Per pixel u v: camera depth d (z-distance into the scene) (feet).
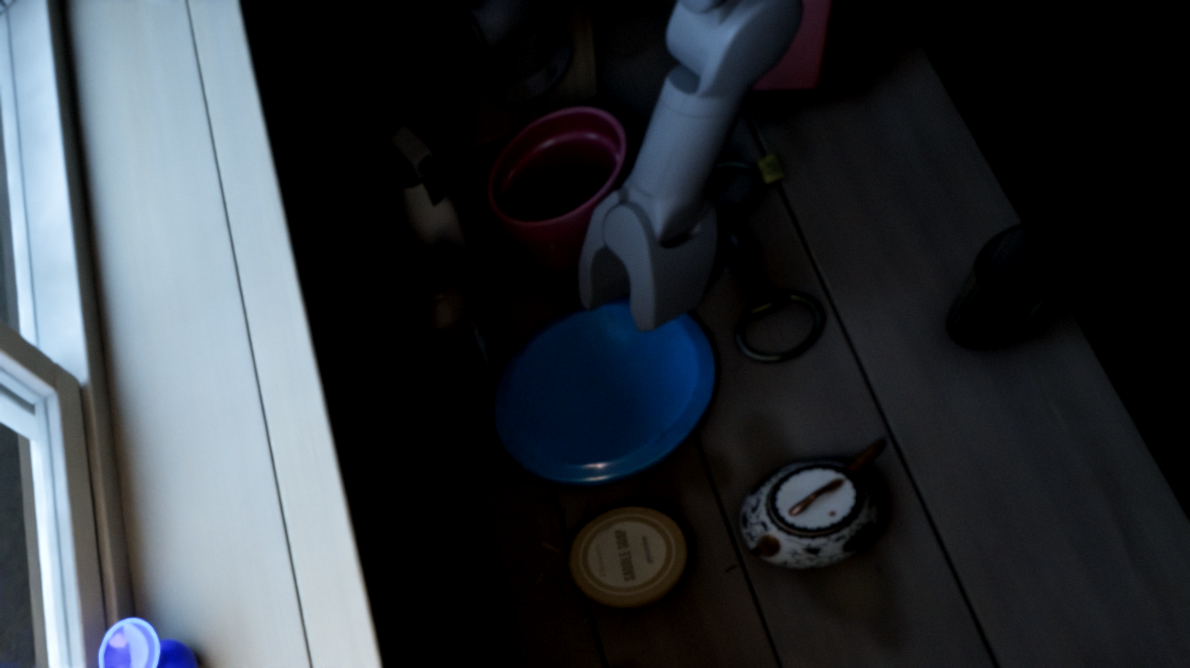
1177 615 2.089
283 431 1.692
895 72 2.651
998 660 2.259
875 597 2.429
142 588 1.823
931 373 2.456
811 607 2.511
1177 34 4.458
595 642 2.828
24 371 1.747
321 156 3.435
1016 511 2.294
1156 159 4.411
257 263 1.813
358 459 2.450
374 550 2.309
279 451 1.689
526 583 2.992
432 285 2.711
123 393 1.967
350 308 3.051
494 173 2.924
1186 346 4.217
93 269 2.113
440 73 3.597
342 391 2.512
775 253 2.744
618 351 2.887
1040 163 4.677
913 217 2.552
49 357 1.844
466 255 3.191
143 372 1.944
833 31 2.456
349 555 1.557
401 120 3.664
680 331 2.782
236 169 1.900
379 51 3.799
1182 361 4.215
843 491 2.349
